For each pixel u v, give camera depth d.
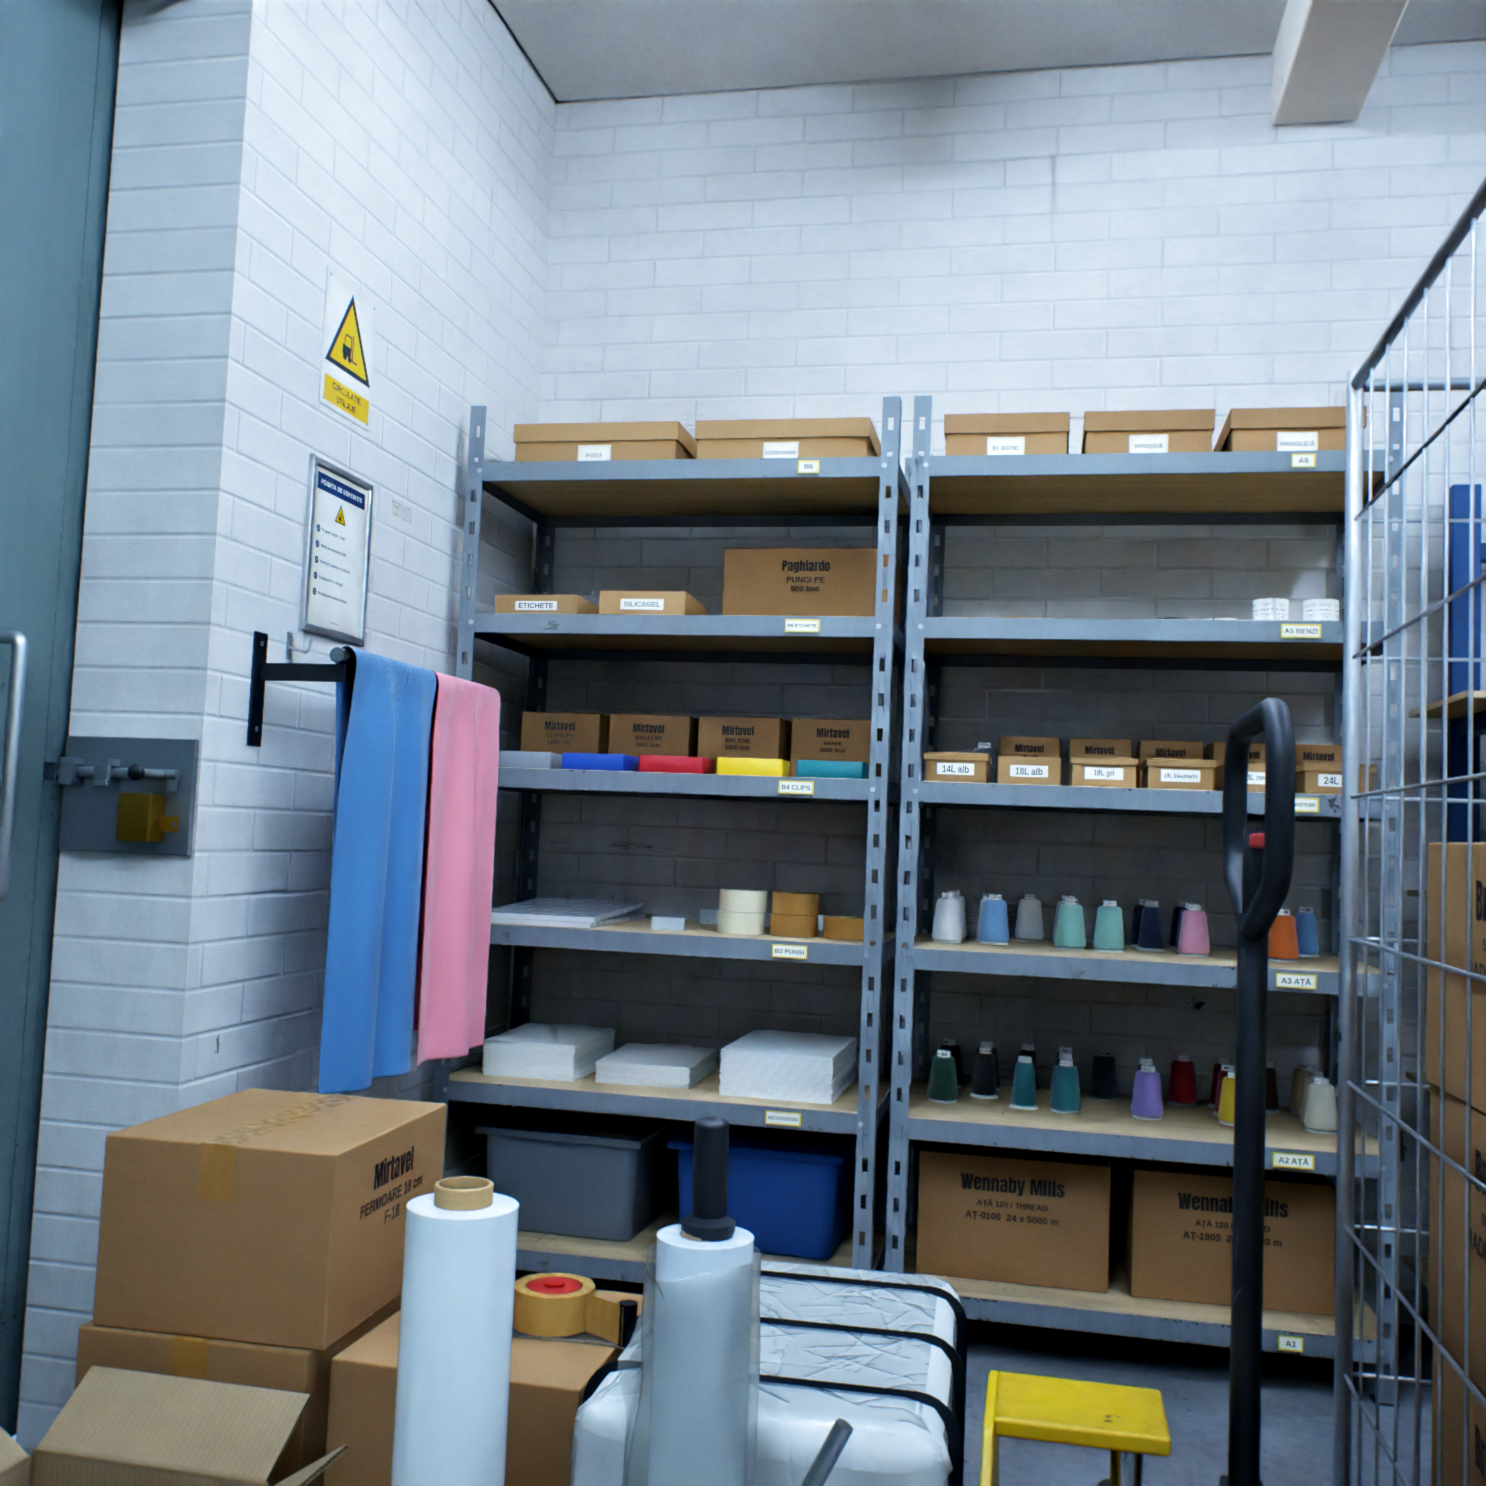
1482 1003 1.591
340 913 2.476
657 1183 3.384
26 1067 2.337
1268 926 1.488
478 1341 1.371
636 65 3.675
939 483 3.245
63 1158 2.340
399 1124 1.971
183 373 2.407
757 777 3.094
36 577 2.330
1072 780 3.004
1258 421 3.002
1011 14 3.380
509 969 3.723
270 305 2.514
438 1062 3.189
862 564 3.334
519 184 3.648
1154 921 3.180
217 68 2.439
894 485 3.079
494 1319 1.383
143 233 2.444
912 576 3.056
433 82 3.137
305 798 2.677
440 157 3.182
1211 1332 2.821
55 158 2.348
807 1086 3.093
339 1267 1.797
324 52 2.674
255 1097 2.116
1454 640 3.217
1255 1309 1.505
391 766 2.571
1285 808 1.377
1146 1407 1.540
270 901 2.565
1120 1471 1.518
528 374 3.745
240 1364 1.769
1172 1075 3.258
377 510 2.931
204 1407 1.701
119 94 2.475
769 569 3.379
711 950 3.085
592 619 3.199
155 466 2.404
